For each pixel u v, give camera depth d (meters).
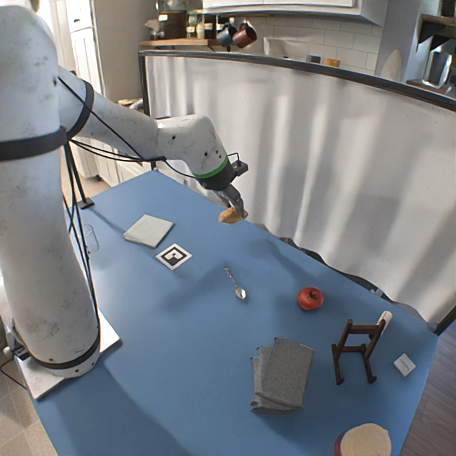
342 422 0.449
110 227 0.923
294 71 0.602
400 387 0.495
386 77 0.909
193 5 1.491
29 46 0.174
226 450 0.414
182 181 1.387
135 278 0.747
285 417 0.465
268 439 0.430
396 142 0.521
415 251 0.592
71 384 0.488
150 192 1.110
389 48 0.905
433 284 0.596
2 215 0.223
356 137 0.584
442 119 0.436
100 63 1.573
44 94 0.208
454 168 0.453
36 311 0.277
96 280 0.730
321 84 0.583
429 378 1.131
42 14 1.655
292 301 0.701
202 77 0.821
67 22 1.676
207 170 0.629
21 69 0.177
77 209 0.318
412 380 0.504
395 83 0.436
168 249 0.846
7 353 0.464
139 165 1.888
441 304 0.579
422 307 0.640
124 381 0.511
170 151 0.594
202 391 0.508
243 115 0.778
